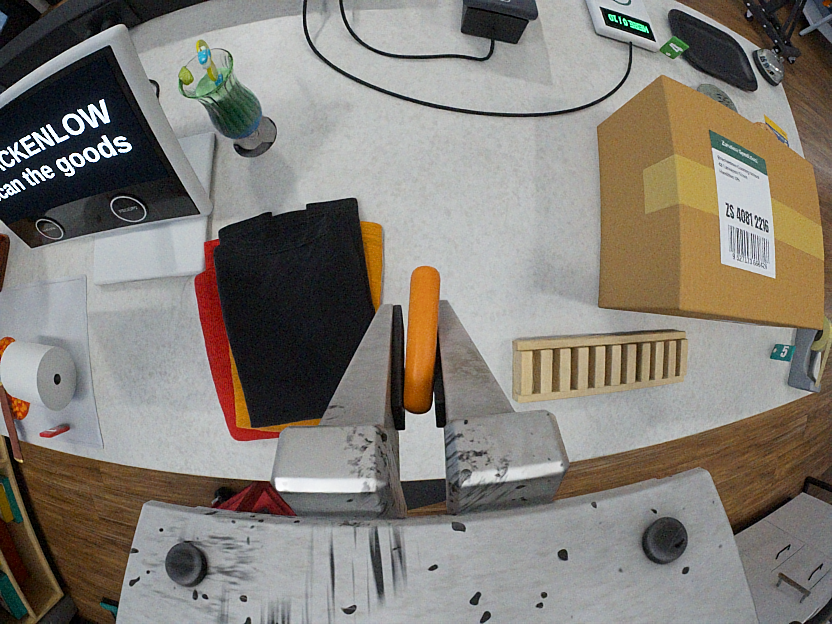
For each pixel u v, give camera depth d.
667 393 0.413
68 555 1.034
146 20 0.326
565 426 0.401
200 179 0.343
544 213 0.390
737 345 0.424
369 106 0.369
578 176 0.392
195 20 0.340
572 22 0.385
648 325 0.407
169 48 0.339
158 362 0.359
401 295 0.380
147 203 0.243
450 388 0.068
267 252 0.347
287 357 0.336
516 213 0.387
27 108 0.118
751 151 0.266
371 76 0.367
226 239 0.344
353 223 0.357
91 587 1.048
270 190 0.364
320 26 0.358
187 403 0.364
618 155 0.349
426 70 0.372
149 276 0.343
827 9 1.028
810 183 0.279
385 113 0.371
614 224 0.364
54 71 0.109
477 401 0.064
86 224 0.244
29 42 0.225
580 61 0.388
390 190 0.375
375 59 0.367
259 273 0.339
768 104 0.425
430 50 0.372
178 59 0.342
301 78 0.360
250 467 0.372
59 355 0.312
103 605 1.000
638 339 0.385
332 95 0.365
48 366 0.290
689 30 0.399
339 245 0.349
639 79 0.396
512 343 0.389
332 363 0.346
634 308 0.328
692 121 0.257
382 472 0.051
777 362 0.437
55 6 0.870
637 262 0.323
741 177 0.263
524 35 0.380
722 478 1.297
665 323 0.409
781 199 0.272
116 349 0.352
